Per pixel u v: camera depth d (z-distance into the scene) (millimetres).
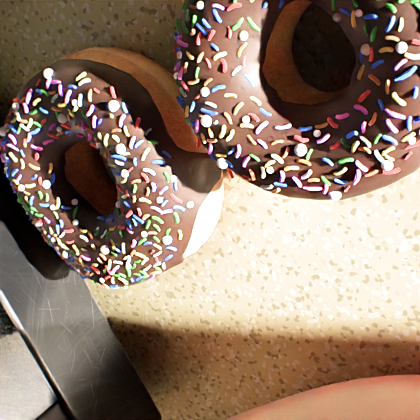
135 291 339
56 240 288
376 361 277
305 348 294
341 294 273
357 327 275
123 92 238
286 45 225
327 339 286
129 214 252
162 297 330
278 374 309
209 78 208
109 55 252
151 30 273
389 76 182
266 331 303
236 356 319
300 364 299
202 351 330
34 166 276
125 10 276
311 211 266
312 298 282
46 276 316
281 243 279
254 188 276
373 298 266
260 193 275
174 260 268
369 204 251
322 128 202
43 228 289
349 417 174
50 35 303
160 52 275
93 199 290
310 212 266
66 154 279
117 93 238
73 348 315
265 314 299
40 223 285
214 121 213
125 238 262
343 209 258
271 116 209
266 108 210
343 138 198
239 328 311
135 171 240
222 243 296
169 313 332
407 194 242
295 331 294
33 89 261
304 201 266
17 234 312
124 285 282
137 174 241
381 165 195
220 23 203
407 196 242
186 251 270
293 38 242
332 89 241
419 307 257
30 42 311
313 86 245
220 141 215
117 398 324
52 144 269
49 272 318
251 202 279
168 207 247
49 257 321
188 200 249
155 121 237
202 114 215
